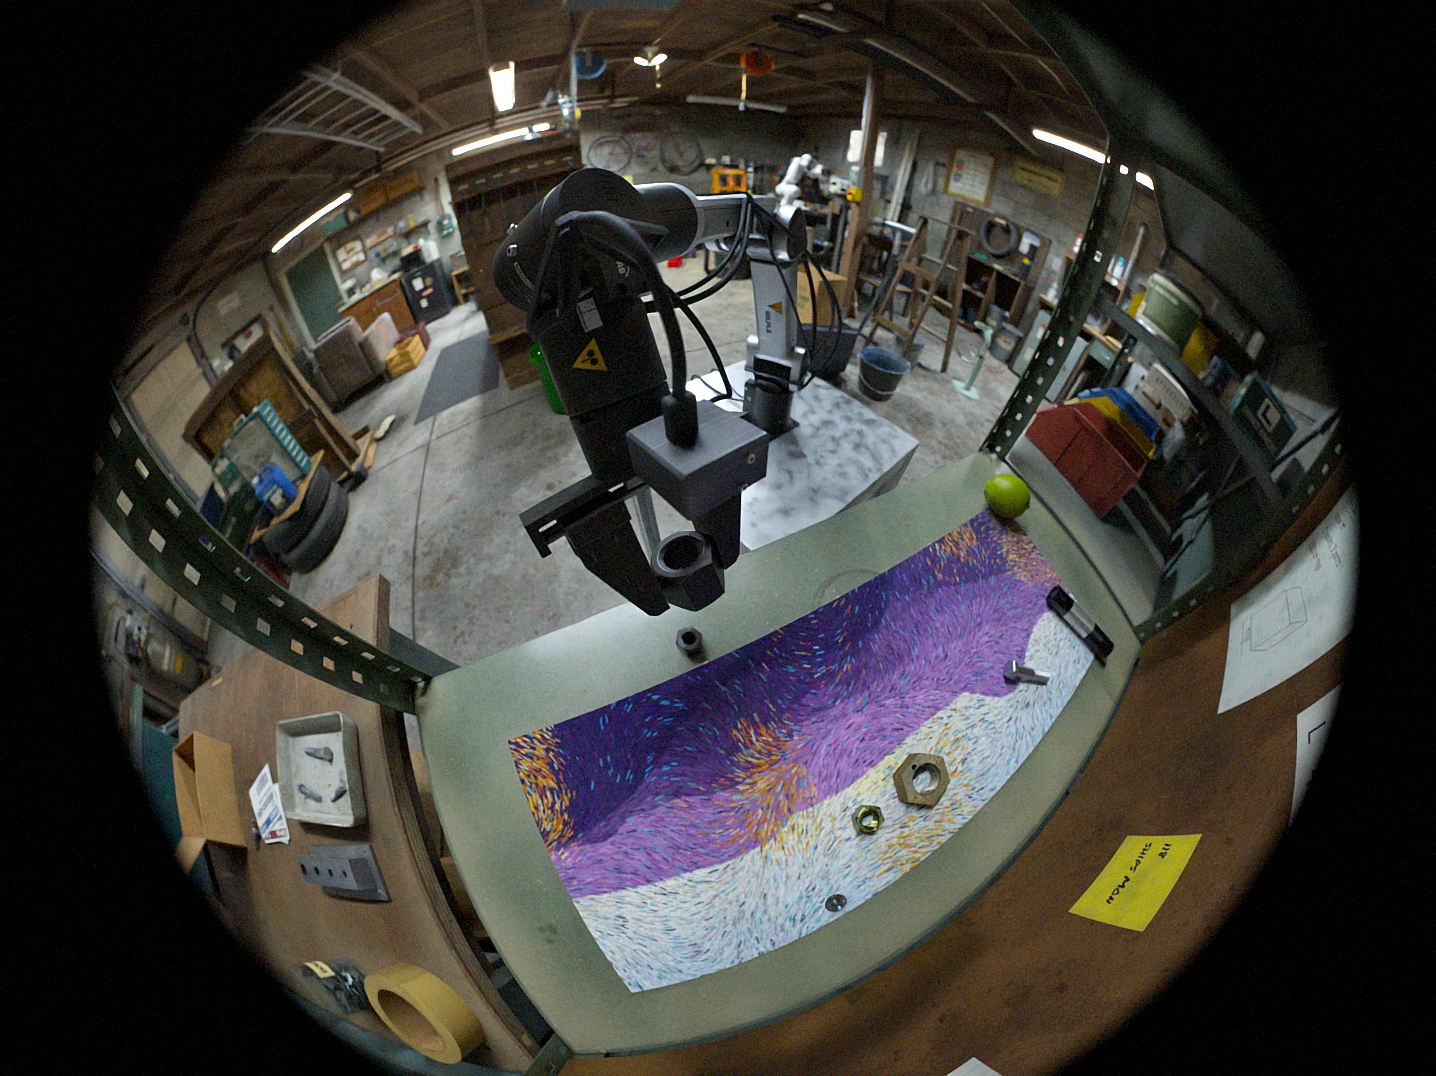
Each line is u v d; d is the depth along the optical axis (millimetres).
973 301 2992
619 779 255
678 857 219
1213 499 277
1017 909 115
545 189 1165
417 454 1702
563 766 257
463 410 1931
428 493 1517
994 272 2336
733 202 200
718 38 849
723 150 3409
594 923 174
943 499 444
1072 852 127
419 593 1200
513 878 190
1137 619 325
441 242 2823
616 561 199
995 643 323
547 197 97
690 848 224
